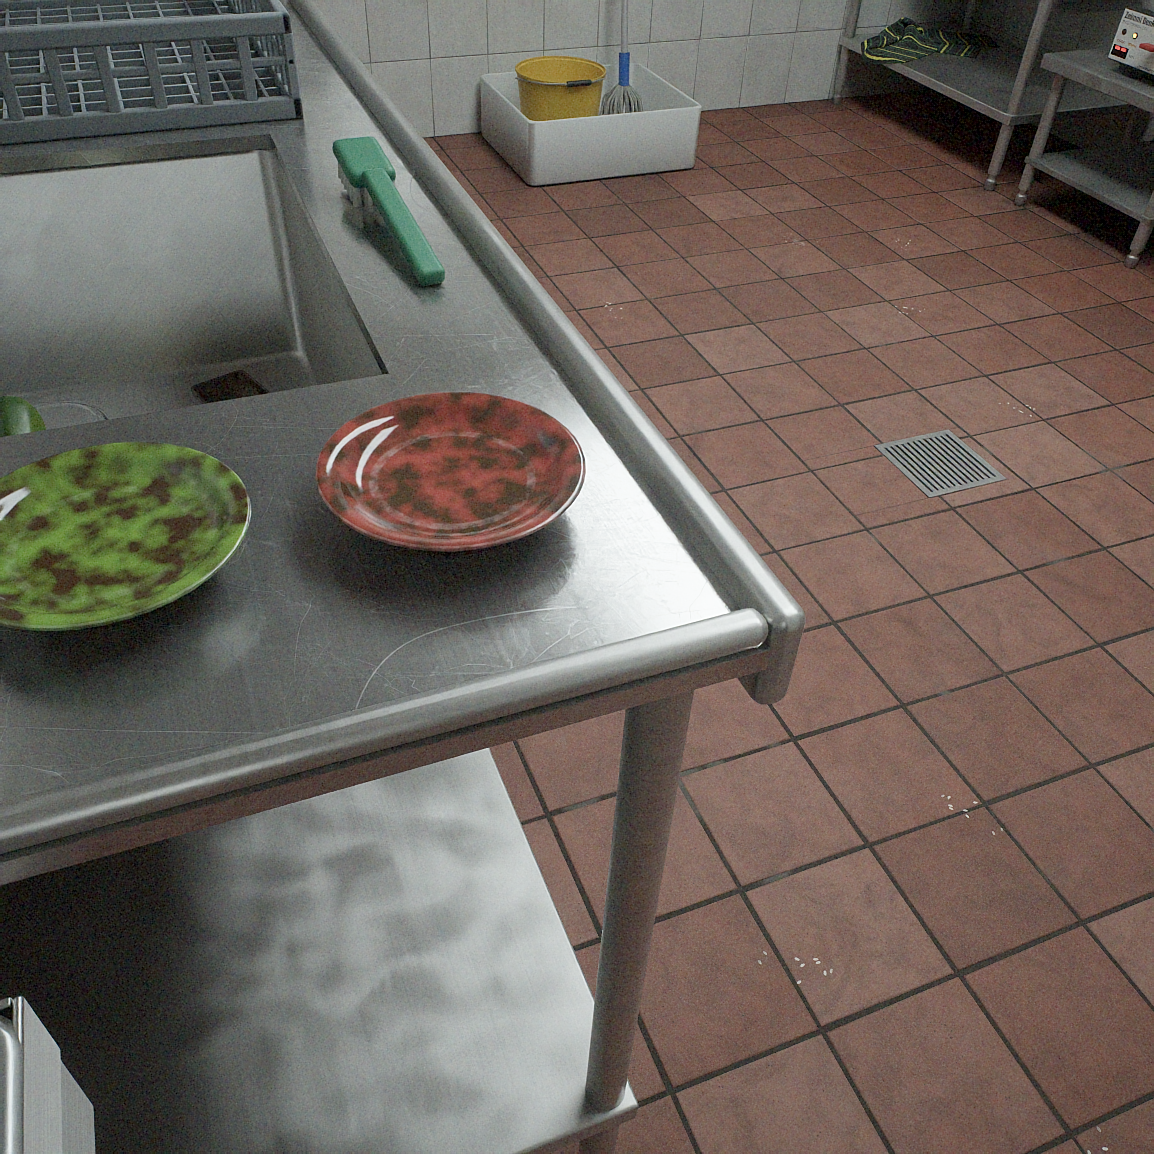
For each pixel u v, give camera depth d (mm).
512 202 3150
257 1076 950
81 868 1106
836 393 2365
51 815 400
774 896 1379
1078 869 1426
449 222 882
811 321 2627
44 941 1042
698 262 2871
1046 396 2386
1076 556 1948
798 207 3200
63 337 1085
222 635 500
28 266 1028
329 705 469
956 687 1681
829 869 1413
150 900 1081
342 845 1139
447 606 521
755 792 1507
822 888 1390
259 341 1169
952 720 1625
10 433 866
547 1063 968
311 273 968
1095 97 3364
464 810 1179
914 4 3917
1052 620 1809
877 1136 1155
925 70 3536
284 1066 957
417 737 448
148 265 1070
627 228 3031
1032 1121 1172
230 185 1050
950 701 1655
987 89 3391
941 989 1288
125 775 414
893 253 2960
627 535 569
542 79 3417
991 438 2244
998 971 1308
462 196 880
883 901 1378
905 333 2595
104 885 1092
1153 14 2722
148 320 1107
